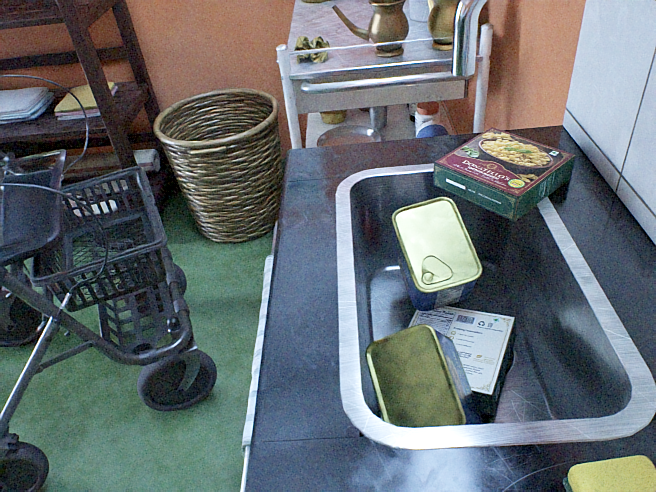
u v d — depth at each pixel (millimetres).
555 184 692
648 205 605
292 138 1161
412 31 1202
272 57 1975
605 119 691
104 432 1383
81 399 1474
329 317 564
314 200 741
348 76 1159
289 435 459
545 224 650
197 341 1600
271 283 619
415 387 555
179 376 1337
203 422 1377
